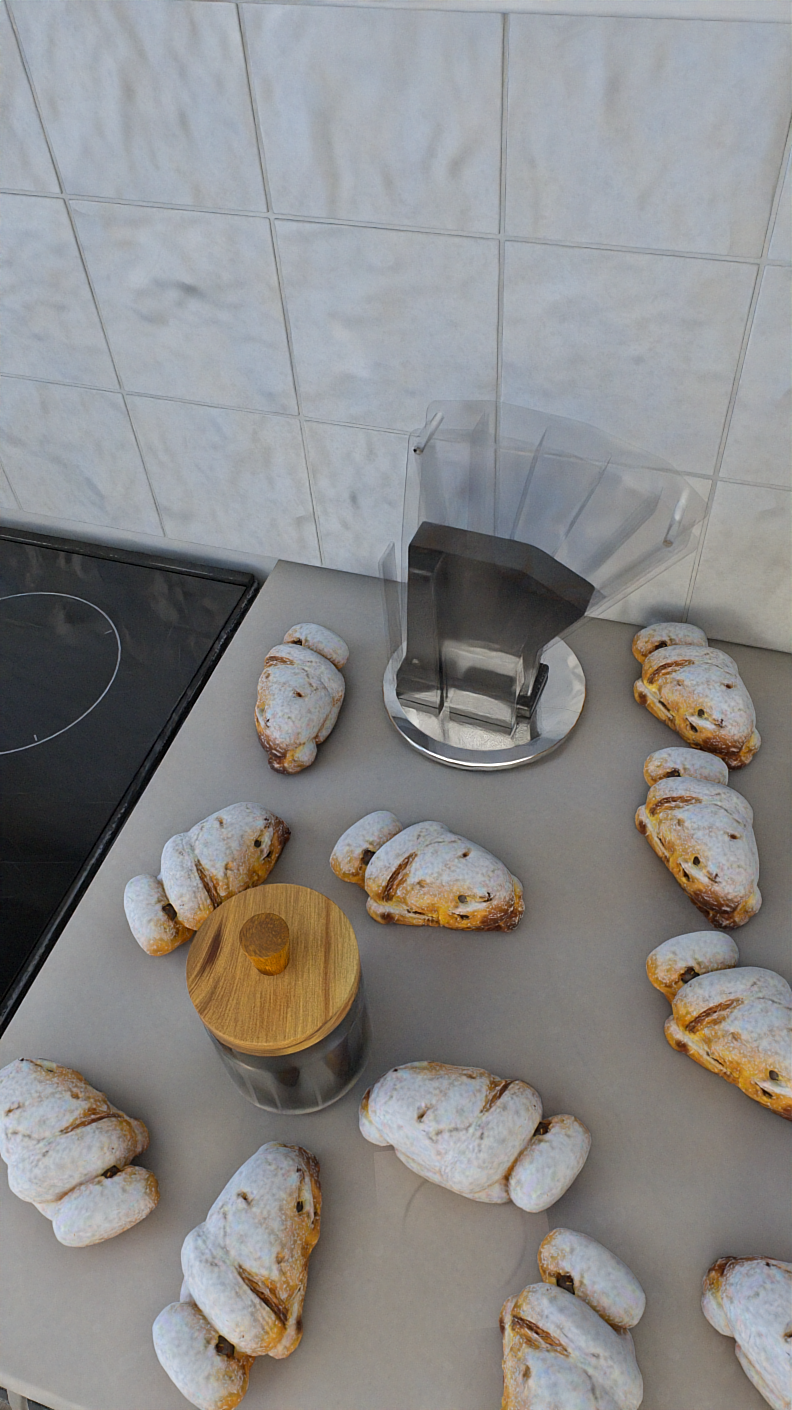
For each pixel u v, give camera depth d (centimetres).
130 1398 50.3
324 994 51.7
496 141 57.3
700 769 67.8
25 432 87.1
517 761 72.5
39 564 93.1
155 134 63.4
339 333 69.9
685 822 64.4
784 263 57.4
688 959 59.2
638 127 54.5
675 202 56.7
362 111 58.4
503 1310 50.5
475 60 54.6
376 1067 60.1
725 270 58.6
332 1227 54.7
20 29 61.2
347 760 74.7
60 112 64.3
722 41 50.4
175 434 81.7
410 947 64.9
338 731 76.5
